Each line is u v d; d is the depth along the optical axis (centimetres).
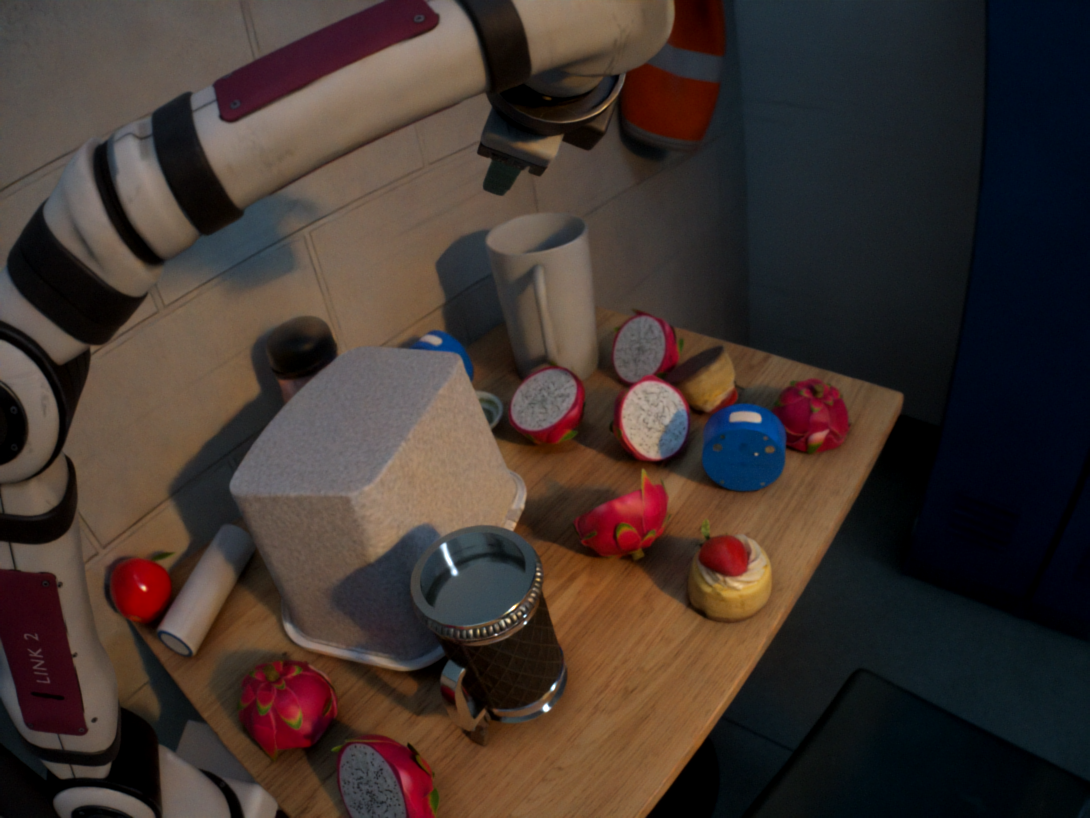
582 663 60.5
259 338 80.2
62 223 19.7
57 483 25.6
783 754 117.4
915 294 153.6
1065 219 83.1
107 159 20.0
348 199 84.3
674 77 113.2
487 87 23.7
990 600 130.8
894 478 169.5
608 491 77.8
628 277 138.3
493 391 96.5
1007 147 84.2
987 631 127.0
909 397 169.5
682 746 52.2
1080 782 57.7
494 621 45.7
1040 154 81.0
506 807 49.9
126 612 65.8
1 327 19.9
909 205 142.7
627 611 64.4
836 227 158.8
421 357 67.6
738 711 127.2
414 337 99.9
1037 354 97.5
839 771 69.9
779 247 172.8
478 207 102.1
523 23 21.9
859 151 143.9
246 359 79.5
